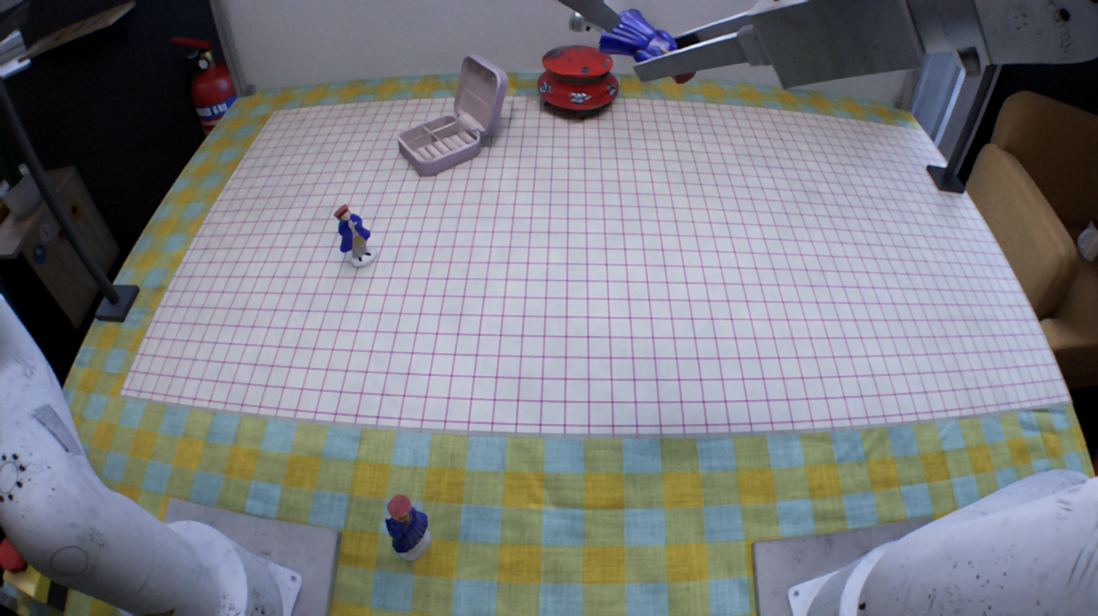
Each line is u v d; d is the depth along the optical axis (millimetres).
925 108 1432
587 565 460
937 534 174
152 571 269
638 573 454
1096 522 88
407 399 568
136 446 514
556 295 656
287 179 808
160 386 567
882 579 196
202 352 601
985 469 488
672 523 484
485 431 546
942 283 667
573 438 542
